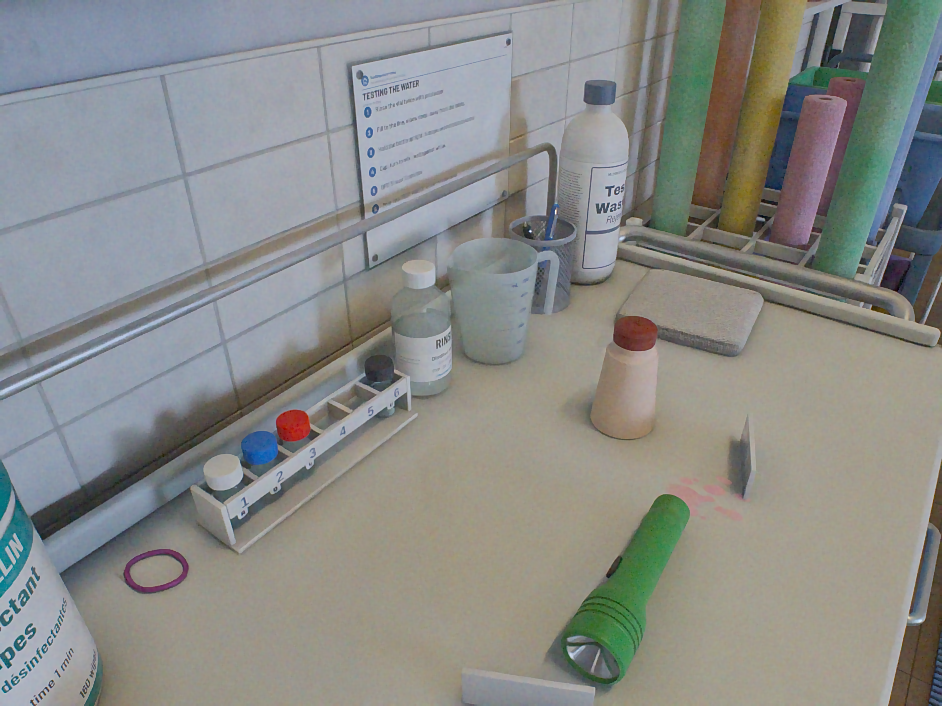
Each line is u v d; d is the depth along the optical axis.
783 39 1.033
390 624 0.468
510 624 0.468
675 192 1.149
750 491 0.576
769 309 0.844
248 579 0.499
